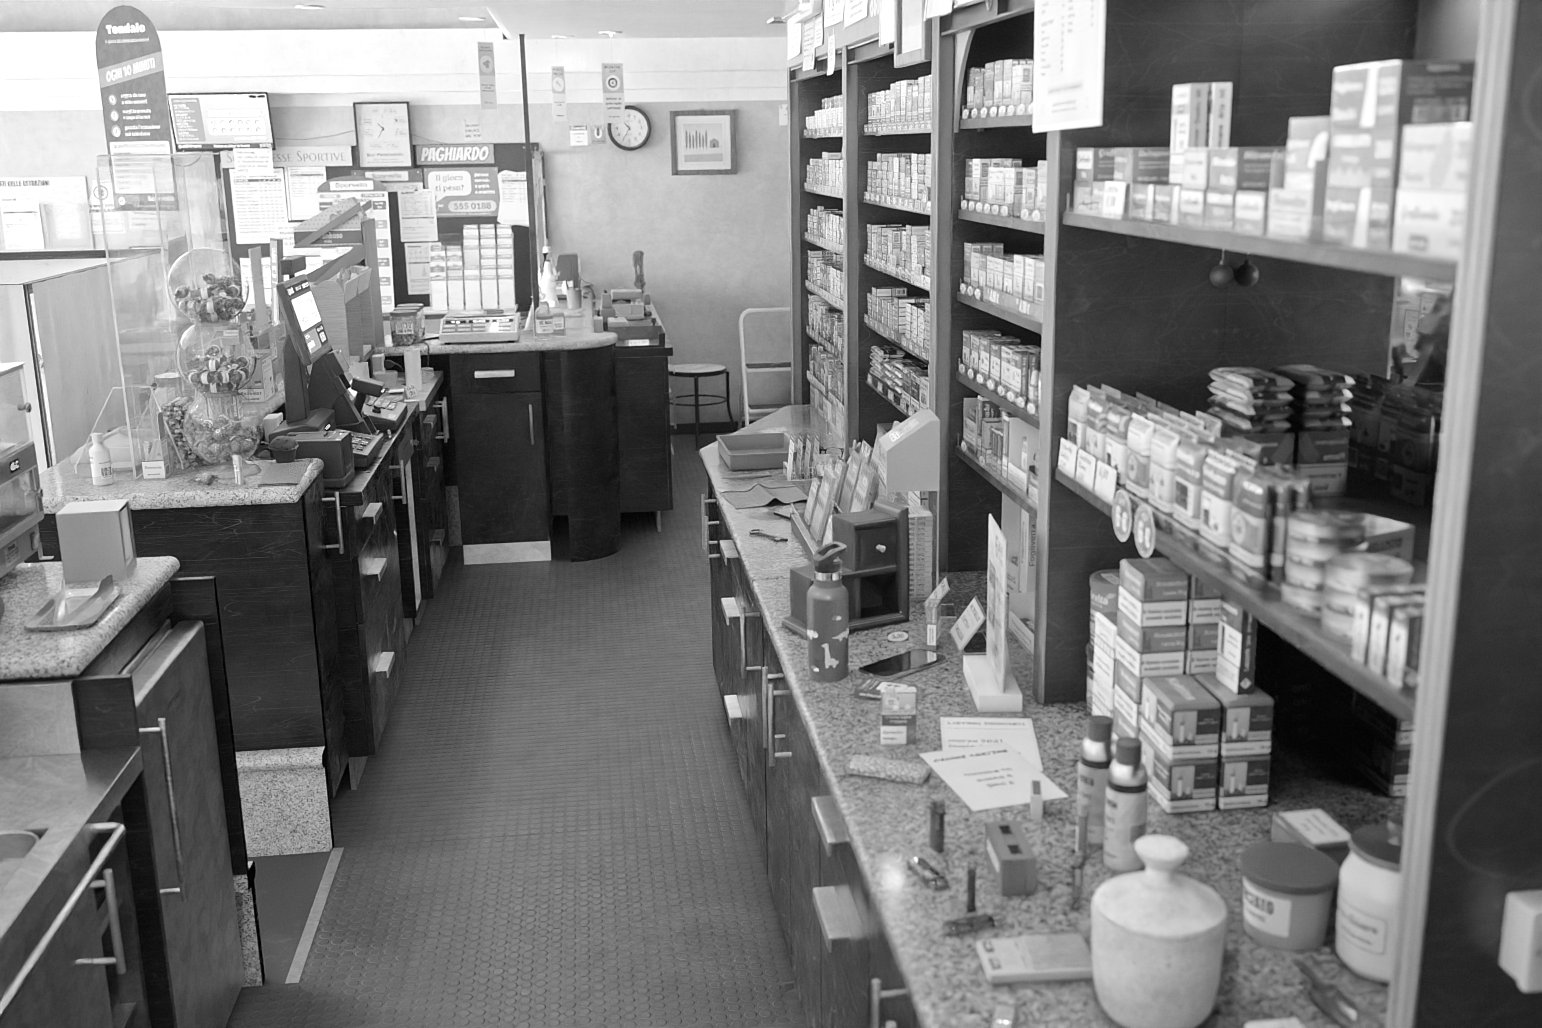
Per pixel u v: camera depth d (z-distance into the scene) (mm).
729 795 4113
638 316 7800
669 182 8903
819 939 2610
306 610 3699
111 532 2808
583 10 6675
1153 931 1532
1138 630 2163
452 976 3235
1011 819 2084
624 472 6853
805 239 5262
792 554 3450
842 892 2321
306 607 3697
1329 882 1712
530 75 8545
